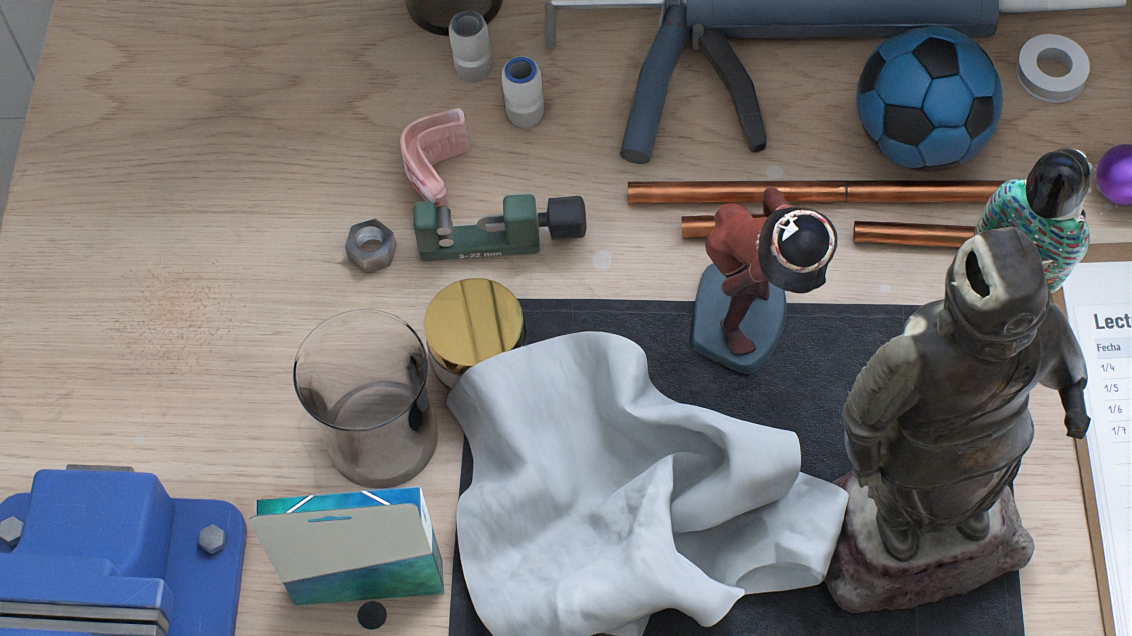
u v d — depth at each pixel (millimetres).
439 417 1166
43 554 1036
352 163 1263
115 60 1317
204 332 1204
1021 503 1120
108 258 1235
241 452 1160
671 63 1261
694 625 1090
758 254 1035
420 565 1063
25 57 1555
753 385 1165
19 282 1229
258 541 1130
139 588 985
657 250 1219
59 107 1299
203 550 1113
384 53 1308
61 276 1230
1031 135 1251
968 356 860
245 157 1270
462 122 1227
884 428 913
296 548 1026
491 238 1215
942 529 1026
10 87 1597
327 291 1215
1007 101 1266
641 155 1238
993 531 1056
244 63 1310
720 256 1103
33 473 1159
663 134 1263
